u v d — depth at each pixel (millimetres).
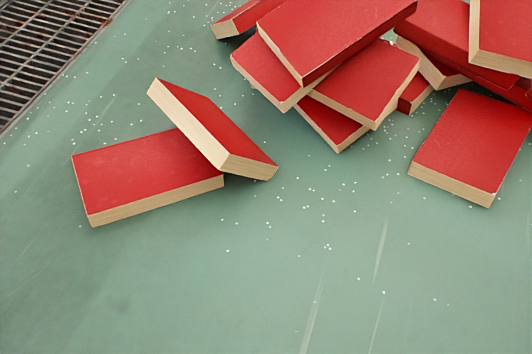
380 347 612
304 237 704
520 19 792
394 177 770
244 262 679
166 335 619
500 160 756
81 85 892
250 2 950
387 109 741
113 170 742
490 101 832
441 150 768
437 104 867
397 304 645
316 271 672
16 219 722
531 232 712
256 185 759
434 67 837
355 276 668
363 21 721
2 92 881
